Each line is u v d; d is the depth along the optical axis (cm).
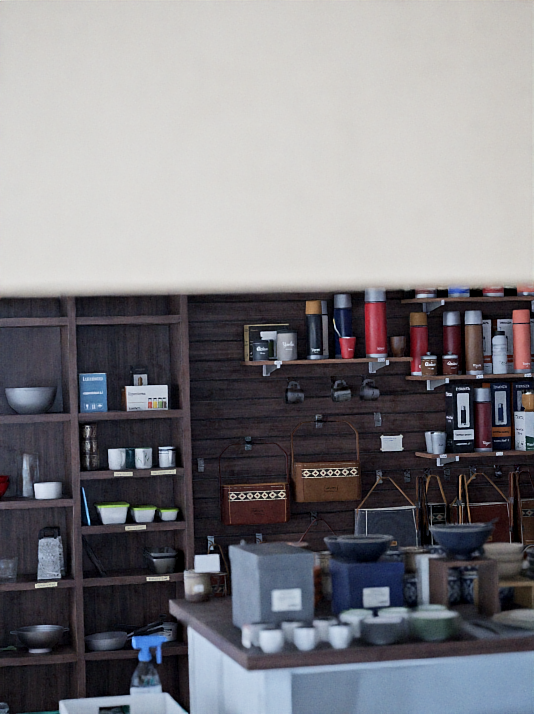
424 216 241.1
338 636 429.0
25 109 228.3
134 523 782.5
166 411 784.1
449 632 435.8
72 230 229.5
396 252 240.1
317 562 519.5
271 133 236.1
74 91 229.9
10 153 227.8
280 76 236.5
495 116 243.8
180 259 232.9
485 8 243.7
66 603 804.0
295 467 814.9
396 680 485.7
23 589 767.9
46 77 229.0
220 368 821.8
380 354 816.0
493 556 488.1
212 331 821.1
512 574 488.7
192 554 785.7
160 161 232.5
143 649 494.7
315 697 480.2
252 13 235.8
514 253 244.1
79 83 230.1
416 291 825.0
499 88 244.0
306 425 831.2
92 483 807.6
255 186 235.5
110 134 230.9
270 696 425.5
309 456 831.3
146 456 786.5
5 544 797.8
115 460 782.8
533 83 245.2
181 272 232.9
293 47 237.0
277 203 236.2
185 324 786.5
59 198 229.2
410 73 240.9
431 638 437.6
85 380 778.0
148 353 814.8
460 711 490.0
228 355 822.8
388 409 841.0
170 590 815.5
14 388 775.1
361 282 243.8
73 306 774.8
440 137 241.8
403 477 842.3
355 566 476.0
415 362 834.2
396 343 819.8
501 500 854.0
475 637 438.8
